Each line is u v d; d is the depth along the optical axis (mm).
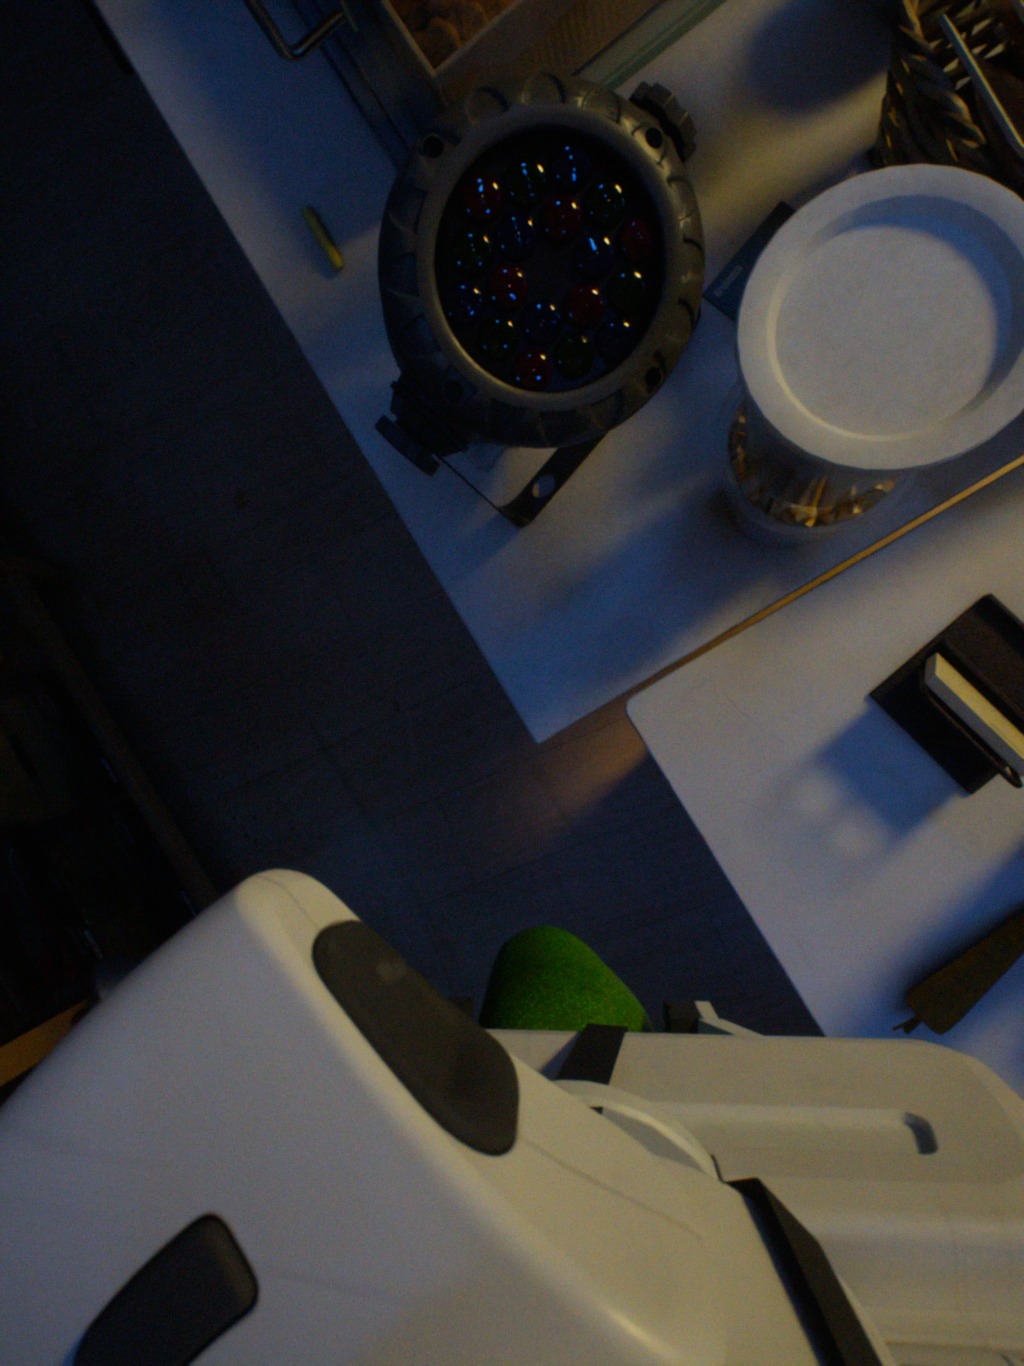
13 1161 82
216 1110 77
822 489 390
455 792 1494
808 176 549
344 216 634
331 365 640
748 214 559
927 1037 547
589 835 1434
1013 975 532
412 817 1517
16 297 1705
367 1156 72
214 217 1582
